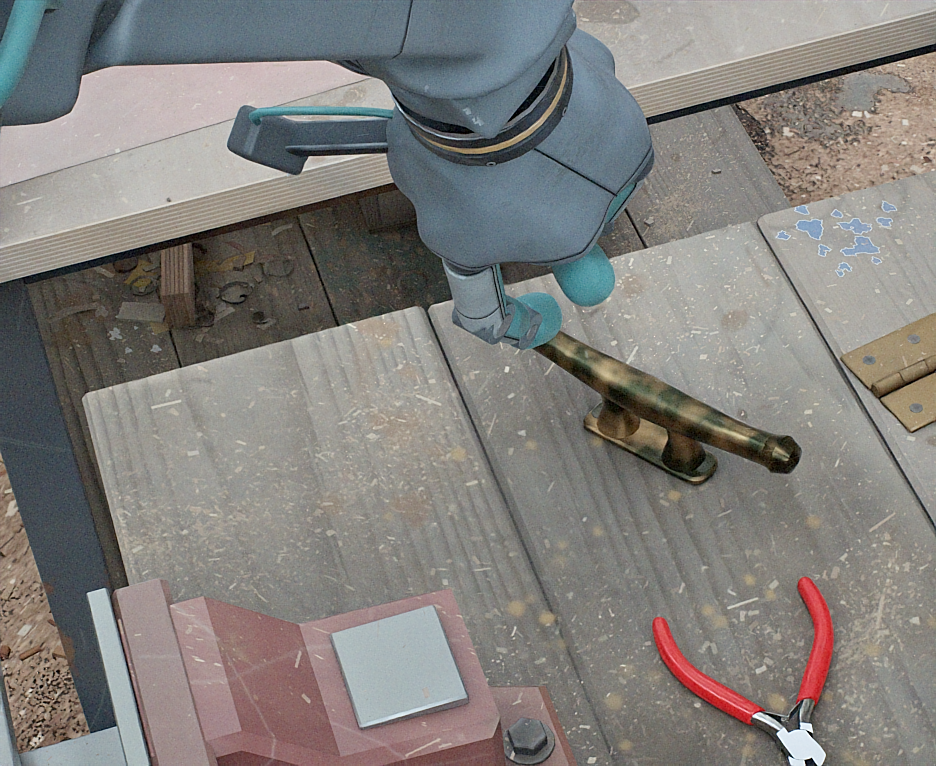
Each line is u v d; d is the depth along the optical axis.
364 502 1.154
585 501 1.144
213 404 1.209
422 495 1.154
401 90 0.764
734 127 2.294
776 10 1.498
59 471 1.590
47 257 1.418
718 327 1.219
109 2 0.516
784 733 1.028
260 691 0.934
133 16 0.523
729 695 1.045
